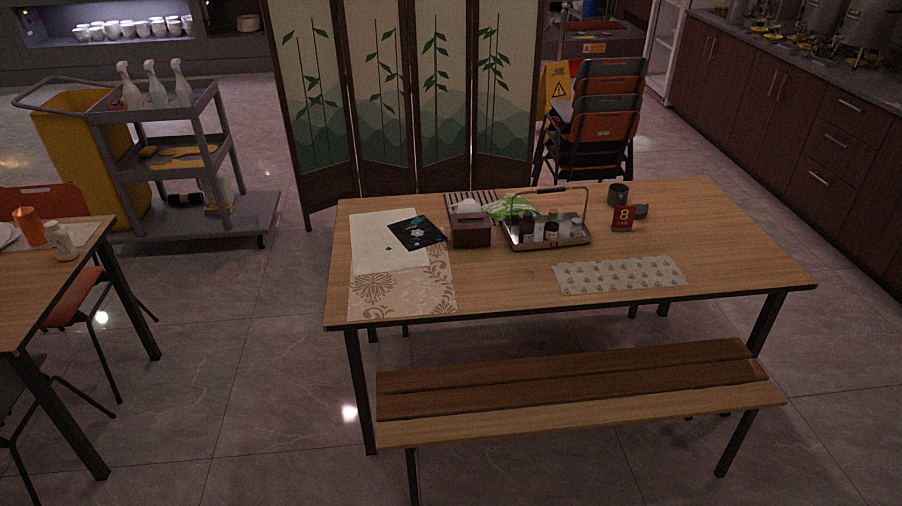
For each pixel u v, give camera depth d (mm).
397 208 2108
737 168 3974
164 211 3236
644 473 1979
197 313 2721
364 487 1946
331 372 2396
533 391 1752
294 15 2663
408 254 1853
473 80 3070
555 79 4185
